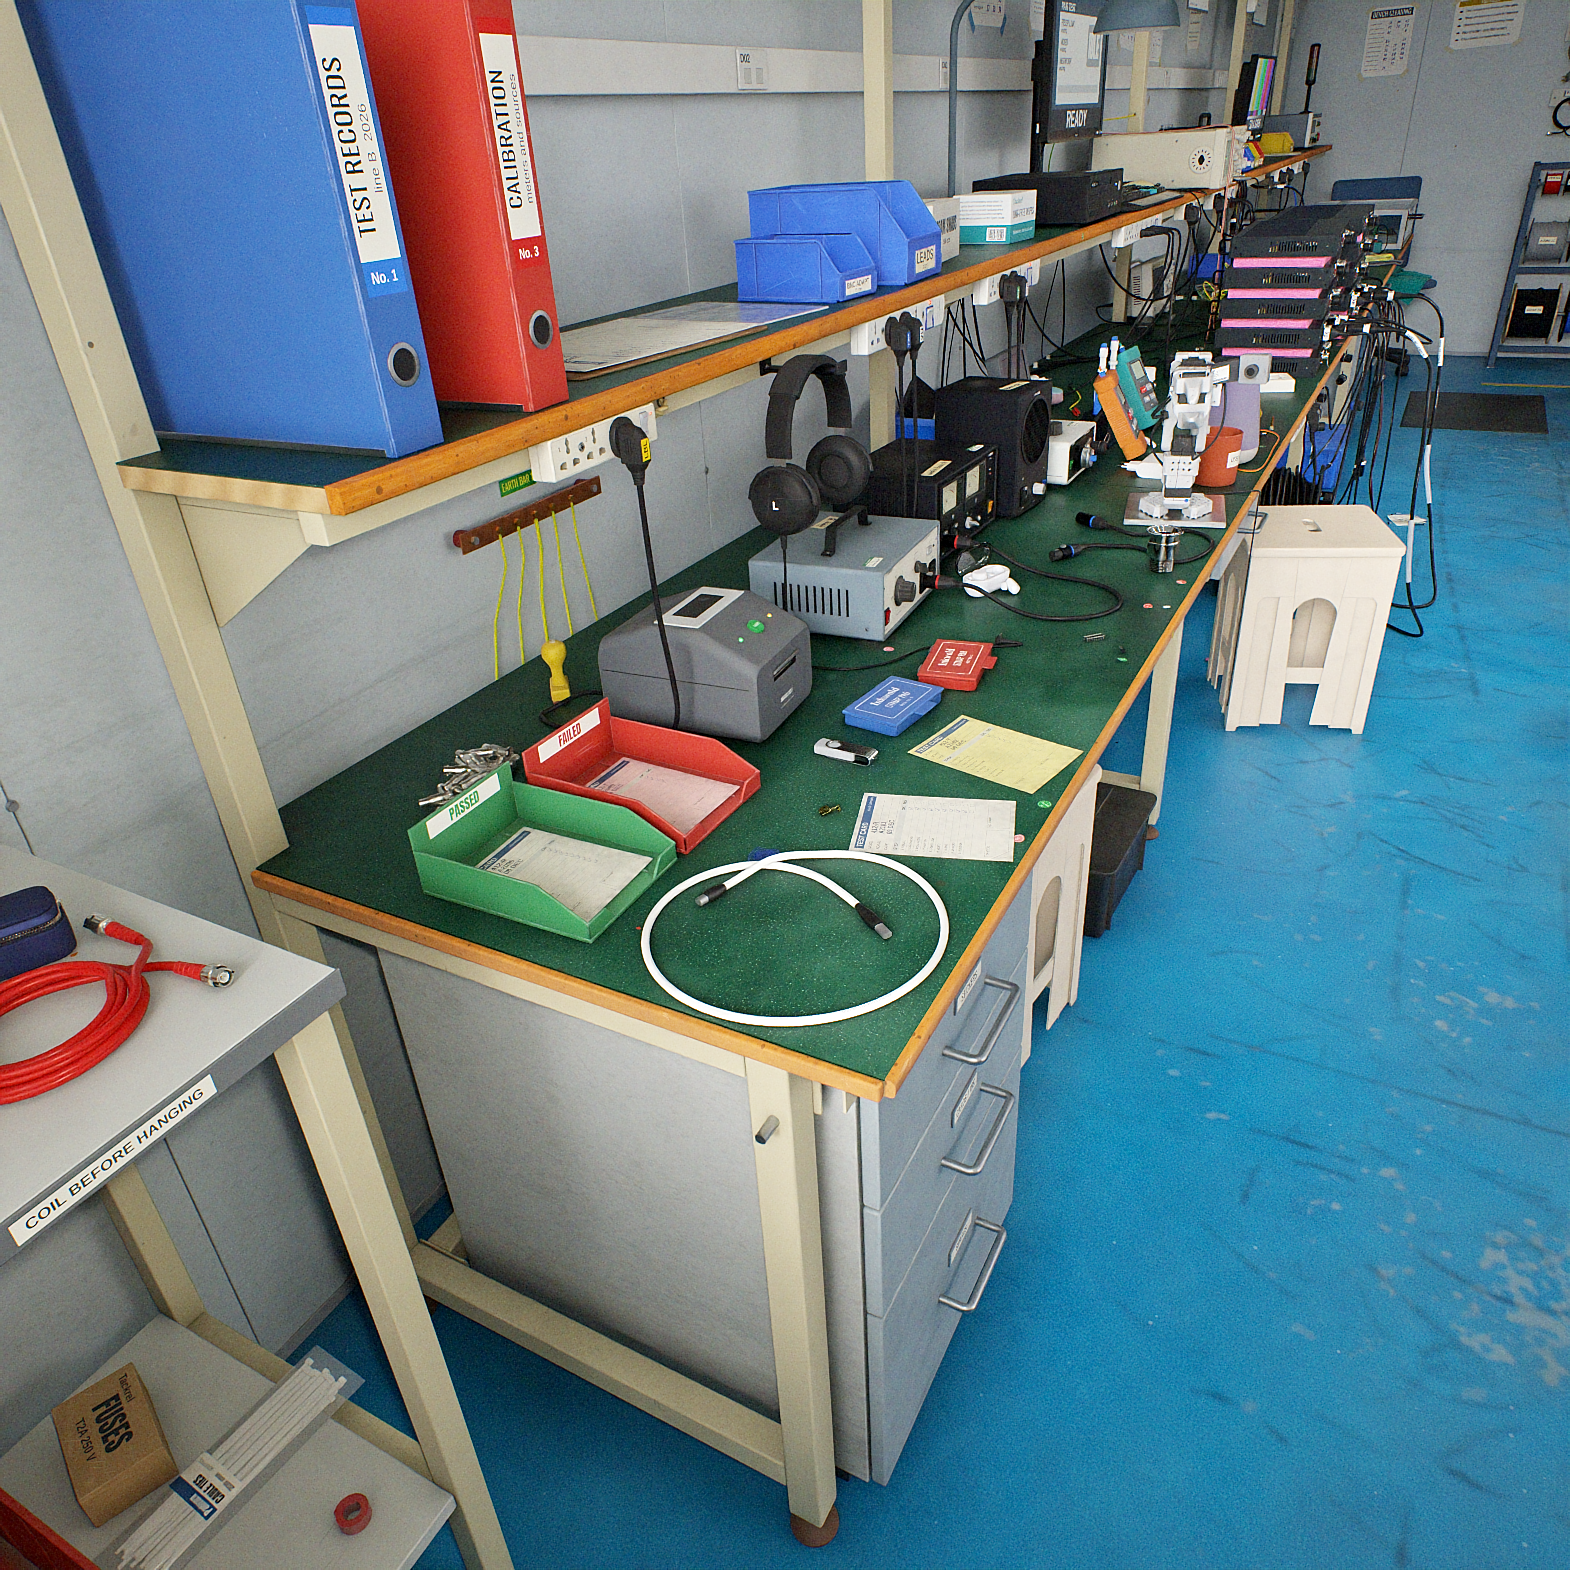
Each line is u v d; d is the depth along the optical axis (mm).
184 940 777
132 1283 1188
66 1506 1020
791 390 1219
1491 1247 1439
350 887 1039
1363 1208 1500
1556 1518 1163
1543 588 3302
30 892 767
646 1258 1194
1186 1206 1519
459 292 940
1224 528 1774
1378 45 5799
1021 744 1200
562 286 1466
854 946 921
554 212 1427
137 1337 1165
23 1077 650
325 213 770
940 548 1675
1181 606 1509
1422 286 5642
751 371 1264
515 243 907
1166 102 3930
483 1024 1133
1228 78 4347
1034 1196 1547
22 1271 1078
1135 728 2700
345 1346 1411
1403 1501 1186
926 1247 1134
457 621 1417
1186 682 2899
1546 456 4464
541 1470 1265
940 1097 1071
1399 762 2492
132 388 890
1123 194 2580
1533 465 4369
